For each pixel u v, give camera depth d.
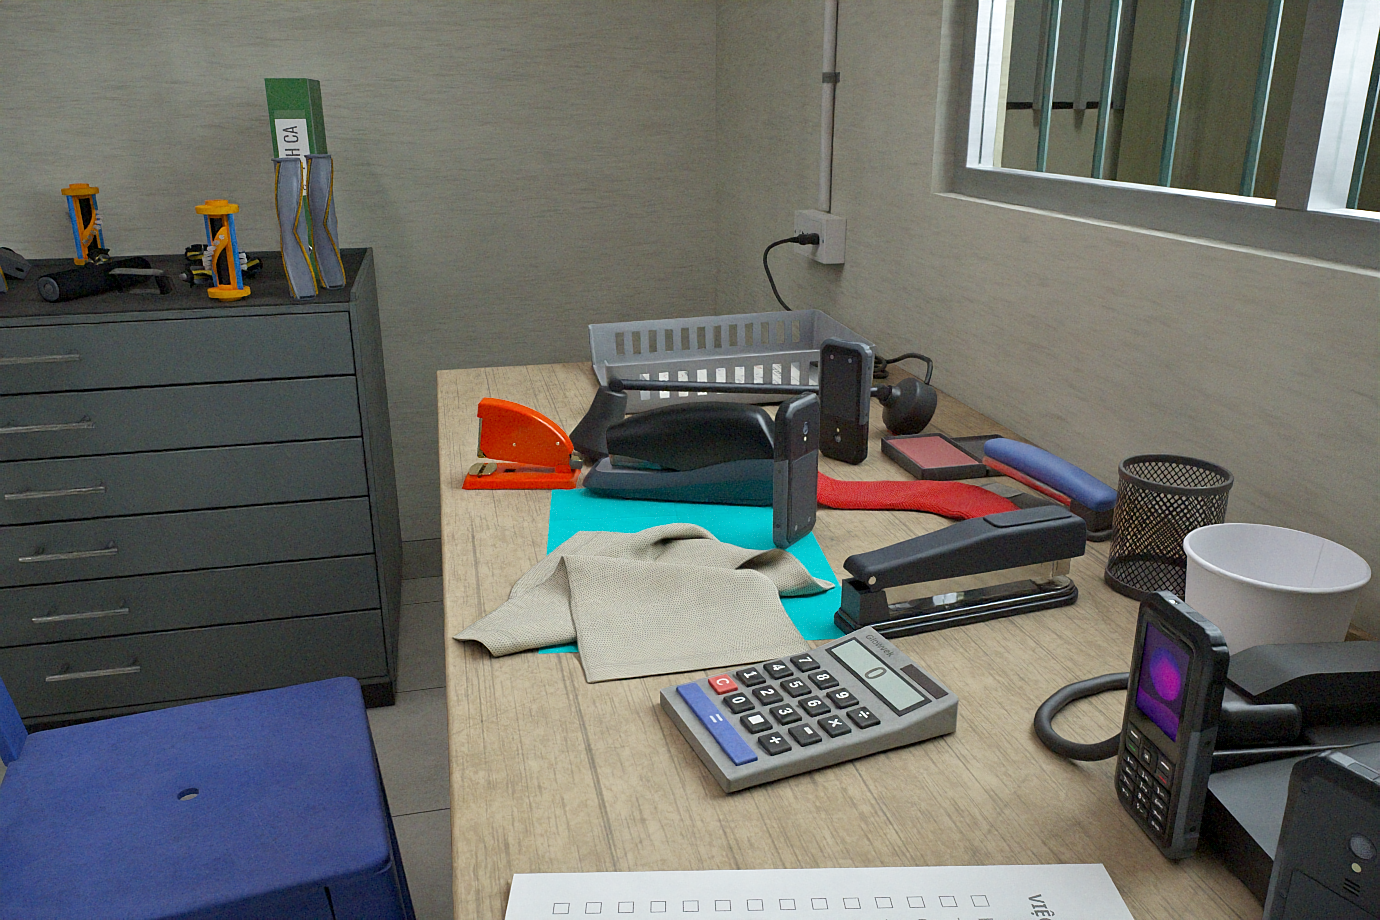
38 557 1.775
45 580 1.831
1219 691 0.508
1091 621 0.798
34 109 2.151
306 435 1.855
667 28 2.377
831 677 0.685
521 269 2.469
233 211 1.765
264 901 0.991
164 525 1.848
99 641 1.885
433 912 1.555
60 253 2.243
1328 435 0.808
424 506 2.594
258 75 2.223
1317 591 0.684
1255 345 0.874
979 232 1.305
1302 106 0.845
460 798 0.600
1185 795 0.528
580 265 2.497
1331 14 0.812
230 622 1.928
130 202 2.243
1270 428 0.865
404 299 2.431
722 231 2.484
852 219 1.701
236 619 1.929
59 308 1.756
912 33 1.441
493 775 0.620
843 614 0.784
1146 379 1.014
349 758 1.186
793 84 1.924
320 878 1.006
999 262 1.264
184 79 2.195
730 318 1.566
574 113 2.388
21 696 1.884
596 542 0.938
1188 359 0.954
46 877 1.007
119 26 2.140
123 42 2.150
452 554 0.922
